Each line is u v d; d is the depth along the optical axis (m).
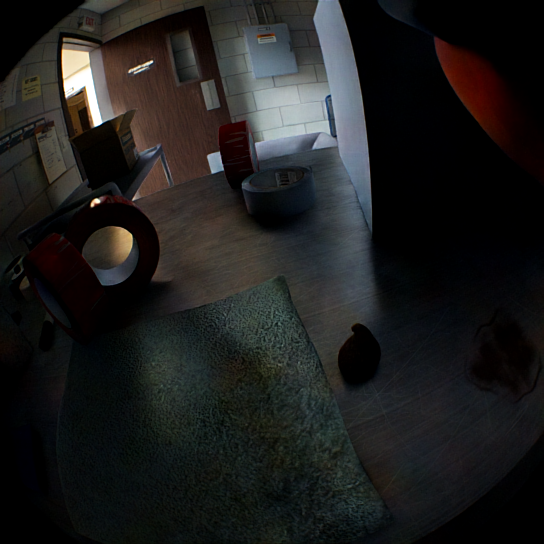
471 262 0.289
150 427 0.210
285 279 0.328
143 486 0.163
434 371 0.204
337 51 0.303
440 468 0.137
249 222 0.446
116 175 1.077
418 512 0.114
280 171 0.485
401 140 0.275
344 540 0.112
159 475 0.173
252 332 0.279
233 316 0.299
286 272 0.339
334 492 0.148
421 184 0.304
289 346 0.257
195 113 2.090
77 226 0.275
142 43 1.539
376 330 0.253
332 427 0.190
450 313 0.244
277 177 0.492
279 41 1.815
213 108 2.093
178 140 2.202
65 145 1.103
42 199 0.907
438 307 0.254
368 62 0.222
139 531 0.123
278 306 0.298
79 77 3.218
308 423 0.197
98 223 0.290
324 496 0.147
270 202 0.423
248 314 0.298
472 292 0.256
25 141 0.718
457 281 0.273
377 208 0.333
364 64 0.224
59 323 0.299
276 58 1.922
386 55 0.211
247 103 2.236
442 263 0.299
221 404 0.223
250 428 0.202
